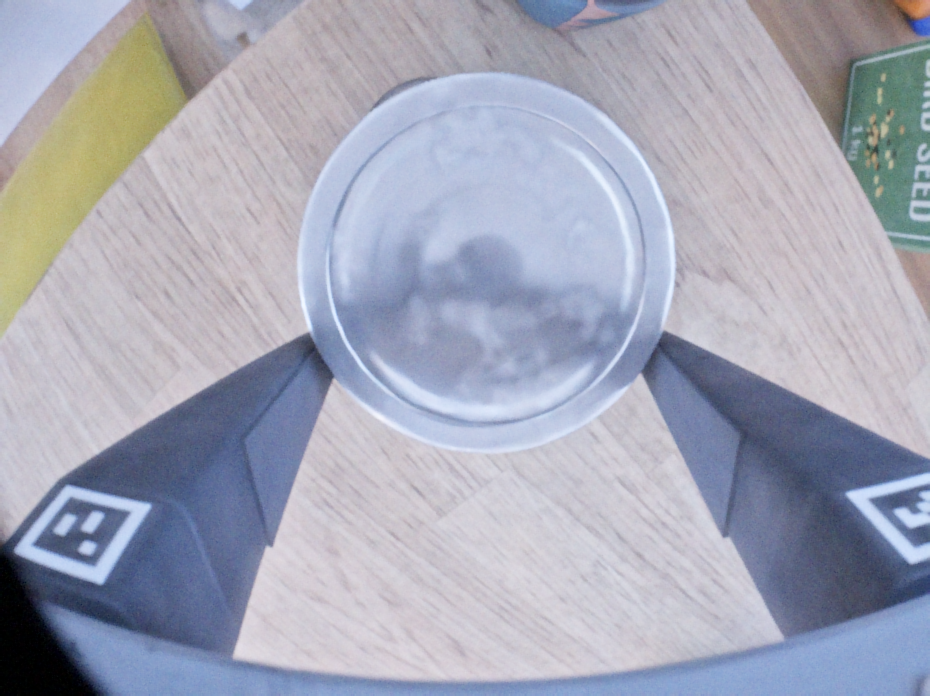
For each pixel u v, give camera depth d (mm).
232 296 204
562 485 246
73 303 182
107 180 348
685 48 241
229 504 74
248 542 79
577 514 249
